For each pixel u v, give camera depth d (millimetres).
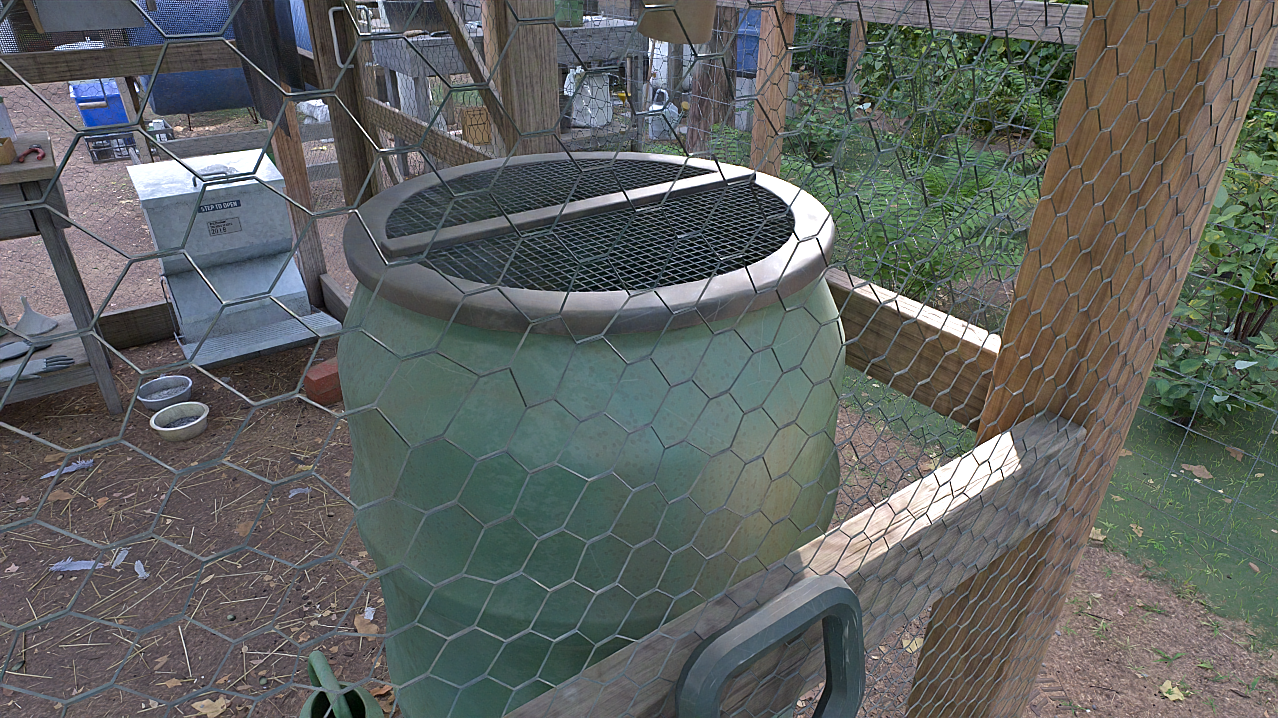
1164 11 496
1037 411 647
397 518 625
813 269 584
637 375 532
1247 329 2862
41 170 2069
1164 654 1670
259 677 1610
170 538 1974
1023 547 695
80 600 1791
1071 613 1773
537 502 549
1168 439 2380
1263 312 2867
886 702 1566
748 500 592
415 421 561
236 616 1752
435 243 597
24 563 1894
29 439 2351
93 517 2043
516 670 639
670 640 428
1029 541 688
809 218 667
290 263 2832
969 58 6644
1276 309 3208
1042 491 608
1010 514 580
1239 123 544
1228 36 479
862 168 5076
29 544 1951
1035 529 634
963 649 787
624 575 582
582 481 539
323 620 1743
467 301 515
